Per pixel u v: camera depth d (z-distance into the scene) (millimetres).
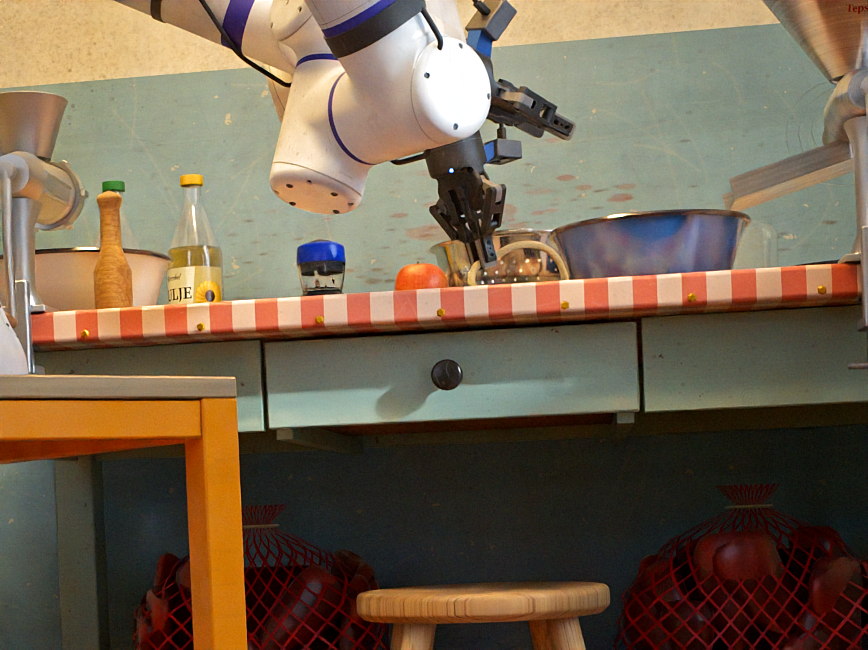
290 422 1949
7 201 1874
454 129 1676
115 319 1902
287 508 2730
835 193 2584
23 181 1893
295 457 2726
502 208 2180
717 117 2608
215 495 1269
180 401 1256
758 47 2596
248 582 2383
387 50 1654
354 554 2506
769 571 2264
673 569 2321
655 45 2619
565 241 1927
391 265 2693
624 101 2629
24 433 1189
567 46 2640
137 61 2747
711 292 1800
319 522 2723
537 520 2669
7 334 1330
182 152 2740
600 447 2650
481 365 1913
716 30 2605
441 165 2175
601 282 1818
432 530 2695
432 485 2693
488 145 2218
